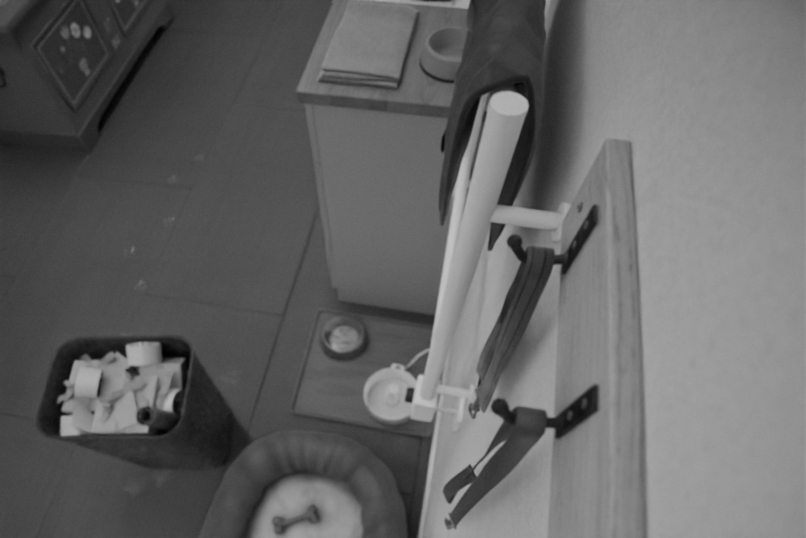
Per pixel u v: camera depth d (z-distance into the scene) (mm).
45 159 2205
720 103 213
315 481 1527
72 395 1205
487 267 1013
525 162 449
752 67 193
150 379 1192
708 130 221
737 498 162
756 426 159
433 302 1706
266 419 1642
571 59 536
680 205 237
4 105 2030
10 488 1572
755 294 171
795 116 163
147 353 1170
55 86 1943
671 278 235
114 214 2046
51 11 1845
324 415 1637
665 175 259
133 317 1830
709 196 212
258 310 1819
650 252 263
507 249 782
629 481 224
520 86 400
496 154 383
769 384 157
